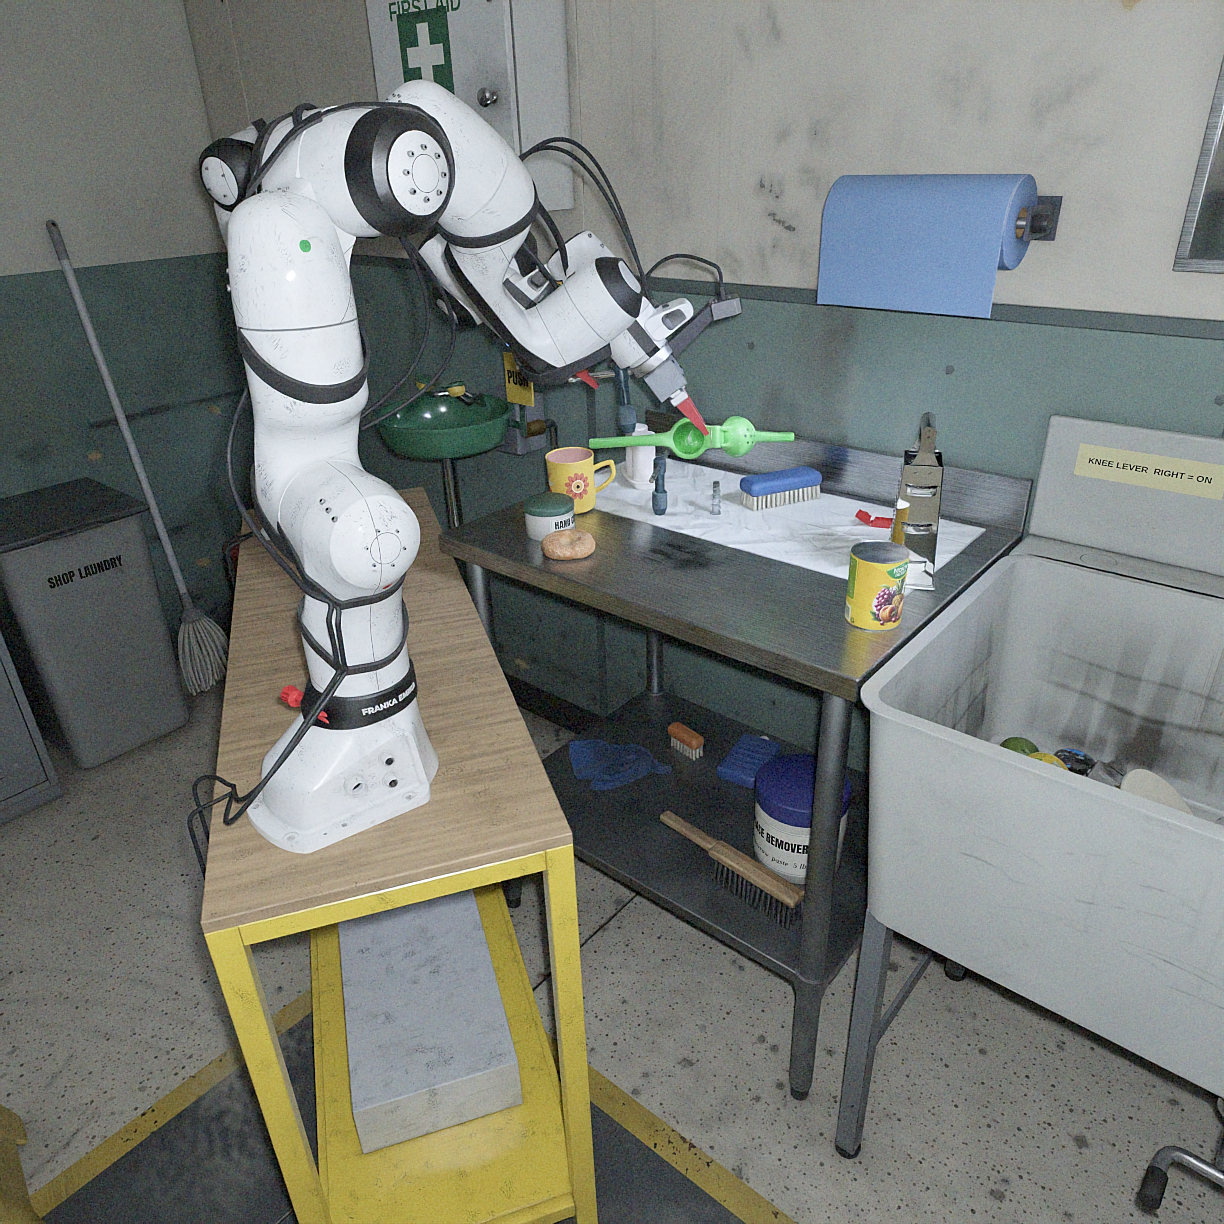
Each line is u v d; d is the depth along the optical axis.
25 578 2.198
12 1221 1.320
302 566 0.899
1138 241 1.271
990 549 1.453
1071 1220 1.378
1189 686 1.328
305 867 0.953
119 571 2.367
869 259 1.370
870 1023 1.320
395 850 0.972
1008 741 1.430
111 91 2.408
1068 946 1.032
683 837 1.730
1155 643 1.339
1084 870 0.976
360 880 0.933
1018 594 1.438
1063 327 1.371
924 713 1.243
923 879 1.133
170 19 2.466
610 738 2.025
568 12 1.722
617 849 1.706
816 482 1.651
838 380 1.641
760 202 1.613
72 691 2.369
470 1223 1.258
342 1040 1.523
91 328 2.463
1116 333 1.329
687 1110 1.553
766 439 1.400
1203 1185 1.418
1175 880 0.912
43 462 2.529
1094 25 1.213
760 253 1.649
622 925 1.925
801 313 1.639
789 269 1.624
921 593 1.321
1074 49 1.237
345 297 0.835
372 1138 1.338
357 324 0.864
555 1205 1.290
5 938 1.944
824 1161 1.469
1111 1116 1.521
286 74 2.316
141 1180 1.474
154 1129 1.550
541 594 2.424
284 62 2.304
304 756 0.988
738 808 1.800
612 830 1.754
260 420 0.866
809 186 1.545
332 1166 1.334
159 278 2.627
